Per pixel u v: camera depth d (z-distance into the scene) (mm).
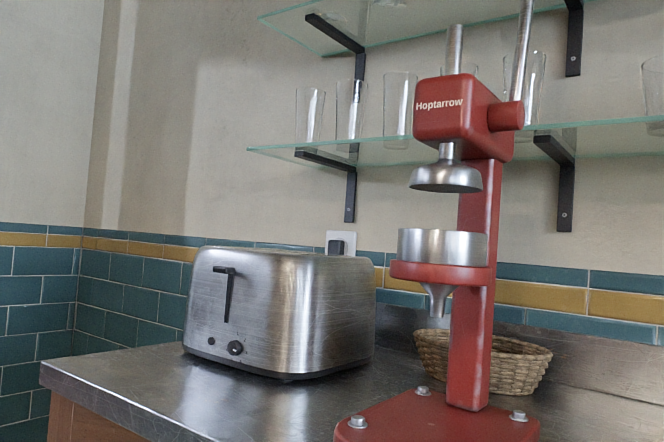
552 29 899
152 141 1619
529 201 901
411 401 609
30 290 1704
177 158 1533
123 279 1659
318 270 747
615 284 810
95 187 1811
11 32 1625
